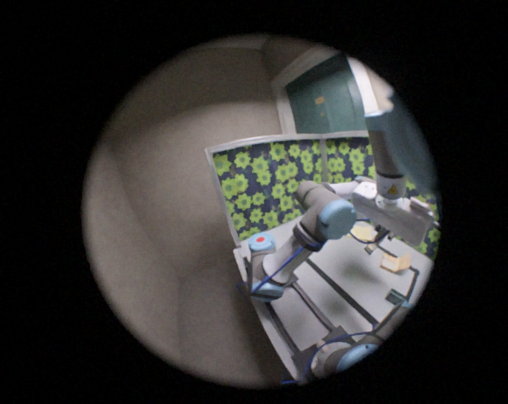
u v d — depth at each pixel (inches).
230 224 26.37
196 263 53.81
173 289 40.69
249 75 31.98
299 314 12.26
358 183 10.81
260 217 30.62
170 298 34.65
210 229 51.45
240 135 42.87
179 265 50.01
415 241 3.80
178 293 42.35
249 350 20.84
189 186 41.85
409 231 4.29
